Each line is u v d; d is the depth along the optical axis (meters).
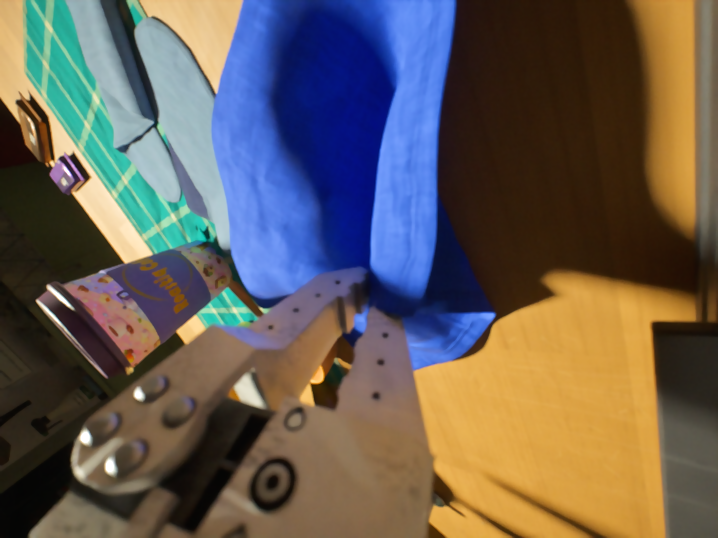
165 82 0.191
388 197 0.102
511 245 0.126
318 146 0.122
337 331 0.111
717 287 0.074
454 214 0.133
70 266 1.222
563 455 0.172
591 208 0.105
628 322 0.117
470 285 0.130
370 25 0.108
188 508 0.054
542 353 0.145
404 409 0.068
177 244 0.323
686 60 0.077
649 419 0.132
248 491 0.052
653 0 0.075
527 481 0.202
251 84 0.113
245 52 0.110
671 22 0.076
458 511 0.282
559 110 0.096
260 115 0.116
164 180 0.259
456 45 0.102
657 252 0.101
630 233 0.102
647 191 0.094
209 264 0.264
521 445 0.187
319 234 0.129
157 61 0.185
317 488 0.051
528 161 0.108
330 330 0.106
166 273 0.238
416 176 0.091
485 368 0.170
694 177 0.086
